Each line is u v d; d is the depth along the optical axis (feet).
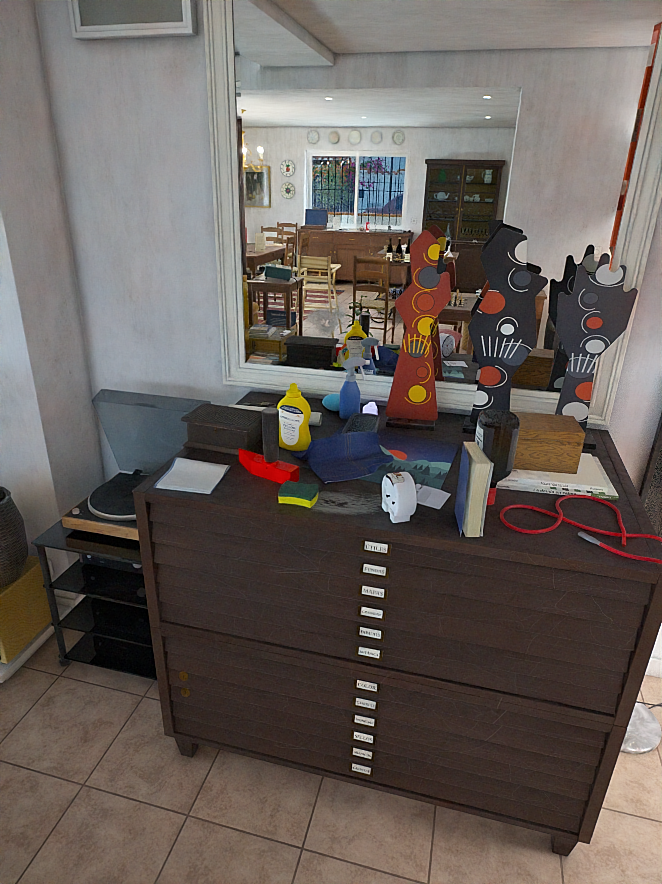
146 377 7.309
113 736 6.178
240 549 4.660
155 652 5.346
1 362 6.561
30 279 6.318
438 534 4.181
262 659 5.098
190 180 6.213
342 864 5.063
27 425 6.822
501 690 4.523
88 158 6.403
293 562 4.564
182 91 5.885
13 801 5.509
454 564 4.208
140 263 6.731
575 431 4.796
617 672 4.248
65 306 6.909
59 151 6.456
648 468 6.066
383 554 4.311
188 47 5.712
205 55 5.701
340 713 5.106
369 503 4.561
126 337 7.159
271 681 5.166
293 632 4.886
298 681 5.104
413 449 5.478
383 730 5.027
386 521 4.328
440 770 5.069
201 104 5.887
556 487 4.789
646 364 5.776
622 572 3.870
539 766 4.740
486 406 5.868
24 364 6.490
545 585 4.072
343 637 4.721
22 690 6.703
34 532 7.487
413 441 5.648
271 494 4.663
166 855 5.099
